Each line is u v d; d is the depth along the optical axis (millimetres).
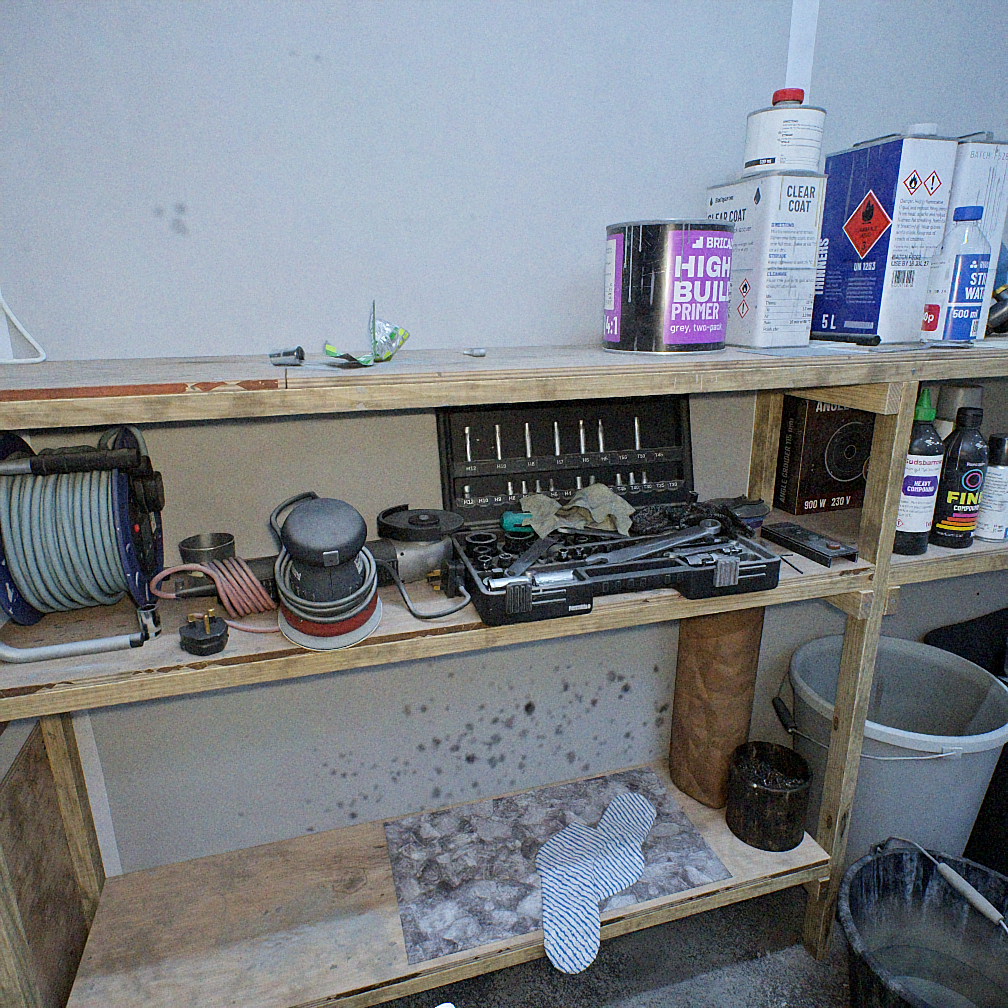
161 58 894
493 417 1100
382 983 994
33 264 914
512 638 901
